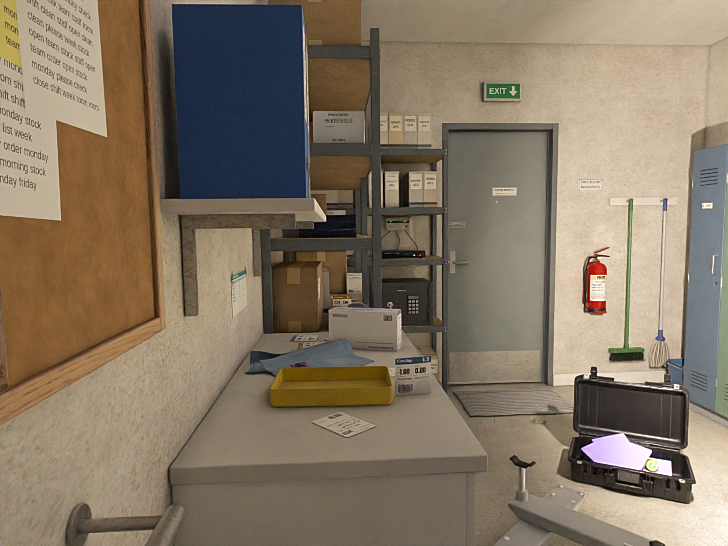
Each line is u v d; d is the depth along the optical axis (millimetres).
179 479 784
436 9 3200
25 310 406
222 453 829
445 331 3530
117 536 602
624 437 2665
